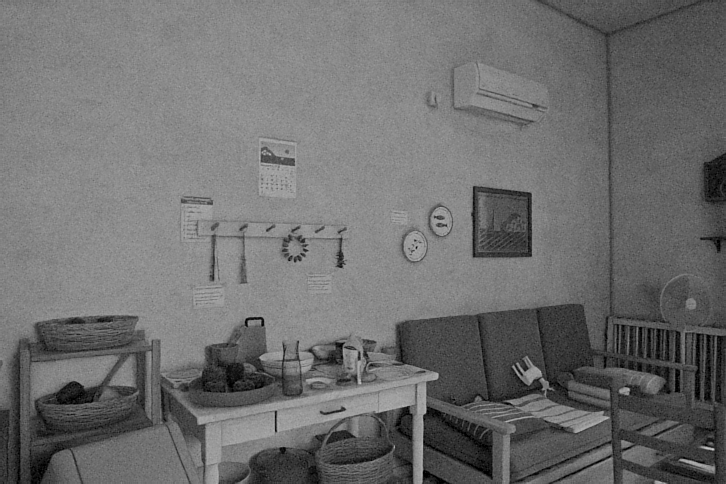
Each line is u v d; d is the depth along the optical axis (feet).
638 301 13.692
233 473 7.526
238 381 6.068
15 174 6.252
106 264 6.849
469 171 11.024
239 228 7.912
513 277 11.826
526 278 12.108
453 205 10.719
